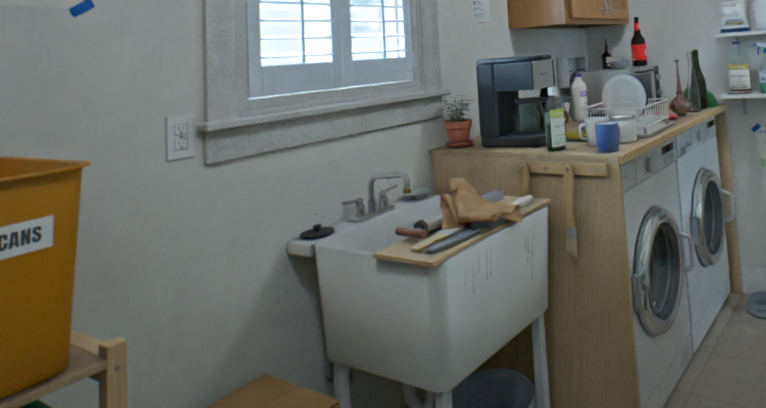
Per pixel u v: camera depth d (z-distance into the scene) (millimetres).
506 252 1717
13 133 1252
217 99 1623
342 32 2046
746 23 2993
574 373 1976
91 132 1374
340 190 1961
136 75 1468
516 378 1832
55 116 1318
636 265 2064
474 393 1847
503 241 1707
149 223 1458
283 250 1760
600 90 3019
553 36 3324
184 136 1545
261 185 1722
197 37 1608
